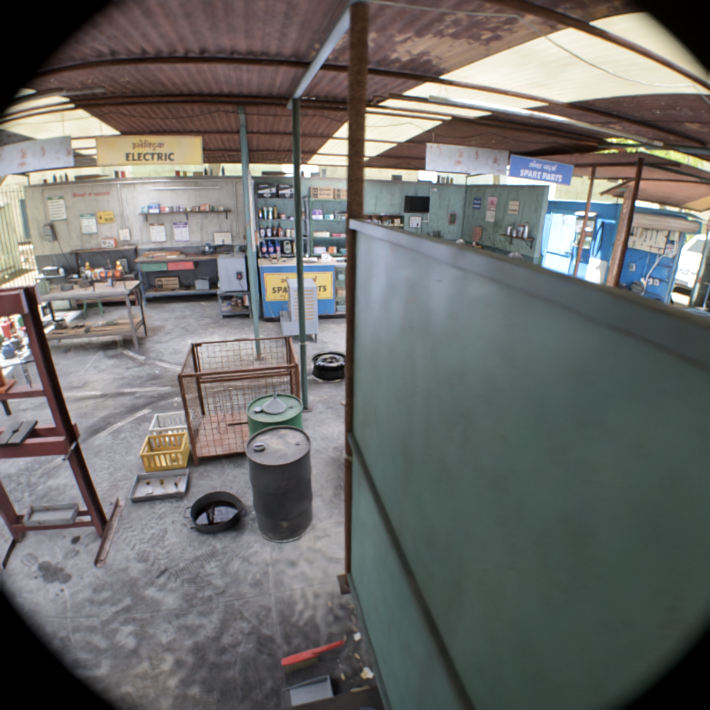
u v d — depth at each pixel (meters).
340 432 3.213
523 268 0.433
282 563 2.029
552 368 0.429
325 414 3.468
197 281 6.728
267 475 1.970
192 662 1.495
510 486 0.524
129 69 1.931
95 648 1.465
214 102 3.018
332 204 7.332
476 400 0.596
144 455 2.573
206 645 1.576
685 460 0.281
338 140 4.895
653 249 7.920
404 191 7.618
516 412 0.500
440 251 0.628
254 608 1.772
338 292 6.065
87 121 3.248
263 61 1.841
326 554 2.099
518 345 0.486
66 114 2.908
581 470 0.395
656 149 3.358
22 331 5.219
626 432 0.337
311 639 1.646
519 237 6.163
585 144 4.370
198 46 1.620
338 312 6.090
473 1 1.101
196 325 5.644
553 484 0.439
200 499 2.345
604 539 0.365
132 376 4.024
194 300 6.940
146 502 2.371
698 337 0.248
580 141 4.068
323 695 1.415
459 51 1.687
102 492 2.413
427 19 1.311
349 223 1.229
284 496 2.033
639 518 0.324
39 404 3.377
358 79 1.062
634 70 1.502
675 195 6.502
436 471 0.765
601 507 0.369
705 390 0.263
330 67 1.940
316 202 7.236
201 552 2.055
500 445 0.542
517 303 0.481
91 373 4.045
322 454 2.933
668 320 0.270
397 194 7.603
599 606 0.369
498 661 0.568
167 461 2.646
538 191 5.885
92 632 1.537
